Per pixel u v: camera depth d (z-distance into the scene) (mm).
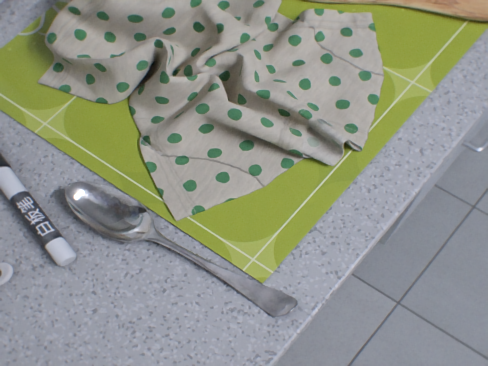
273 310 460
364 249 480
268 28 568
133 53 510
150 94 519
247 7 568
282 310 458
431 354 1249
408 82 539
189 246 488
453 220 1368
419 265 1328
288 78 538
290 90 519
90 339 460
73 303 473
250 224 491
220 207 498
